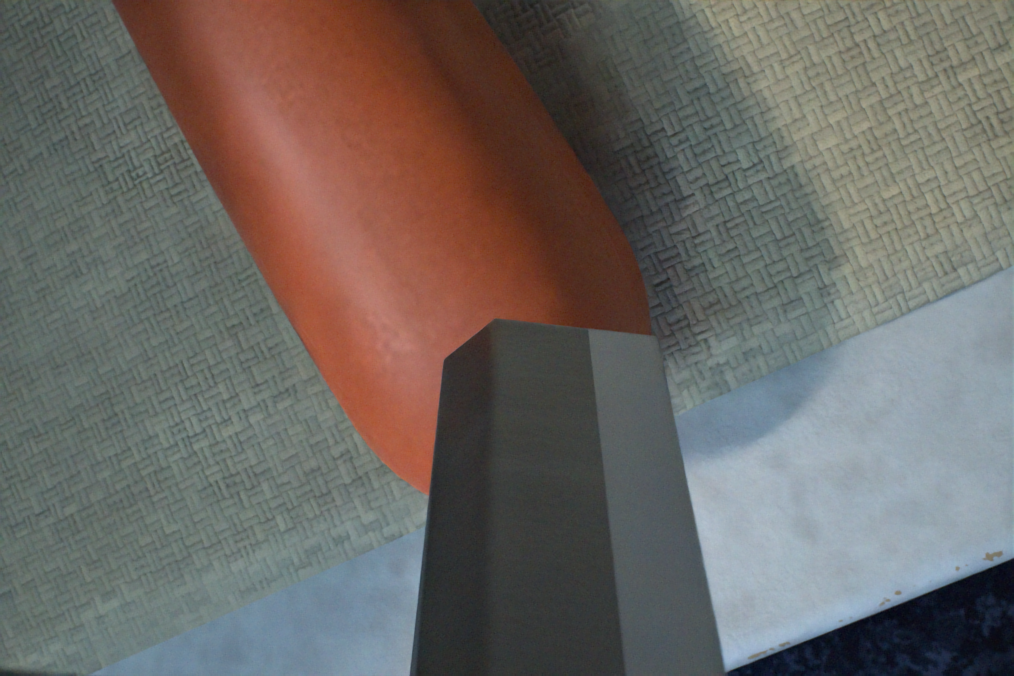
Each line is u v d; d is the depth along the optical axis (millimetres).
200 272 254
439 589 79
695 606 76
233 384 254
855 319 226
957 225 220
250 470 255
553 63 234
